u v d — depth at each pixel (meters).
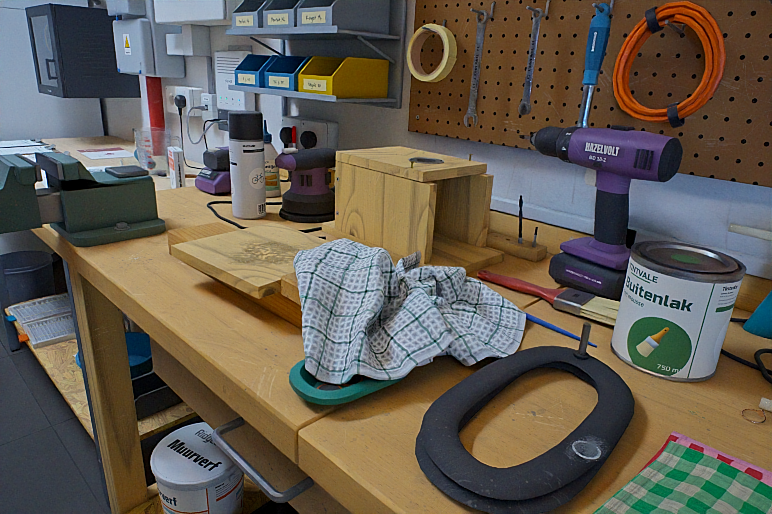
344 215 0.898
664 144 0.629
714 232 0.733
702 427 0.461
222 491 1.130
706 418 0.474
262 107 1.444
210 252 0.670
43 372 2.039
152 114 1.805
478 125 0.941
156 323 0.615
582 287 0.735
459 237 0.893
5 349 2.183
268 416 0.463
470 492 0.363
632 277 0.547
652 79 0.726
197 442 1.200
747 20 0.637
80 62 1.819
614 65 0.757
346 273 0.567
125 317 1.898
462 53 0.932
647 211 0.791
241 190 0.983
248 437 0.597
